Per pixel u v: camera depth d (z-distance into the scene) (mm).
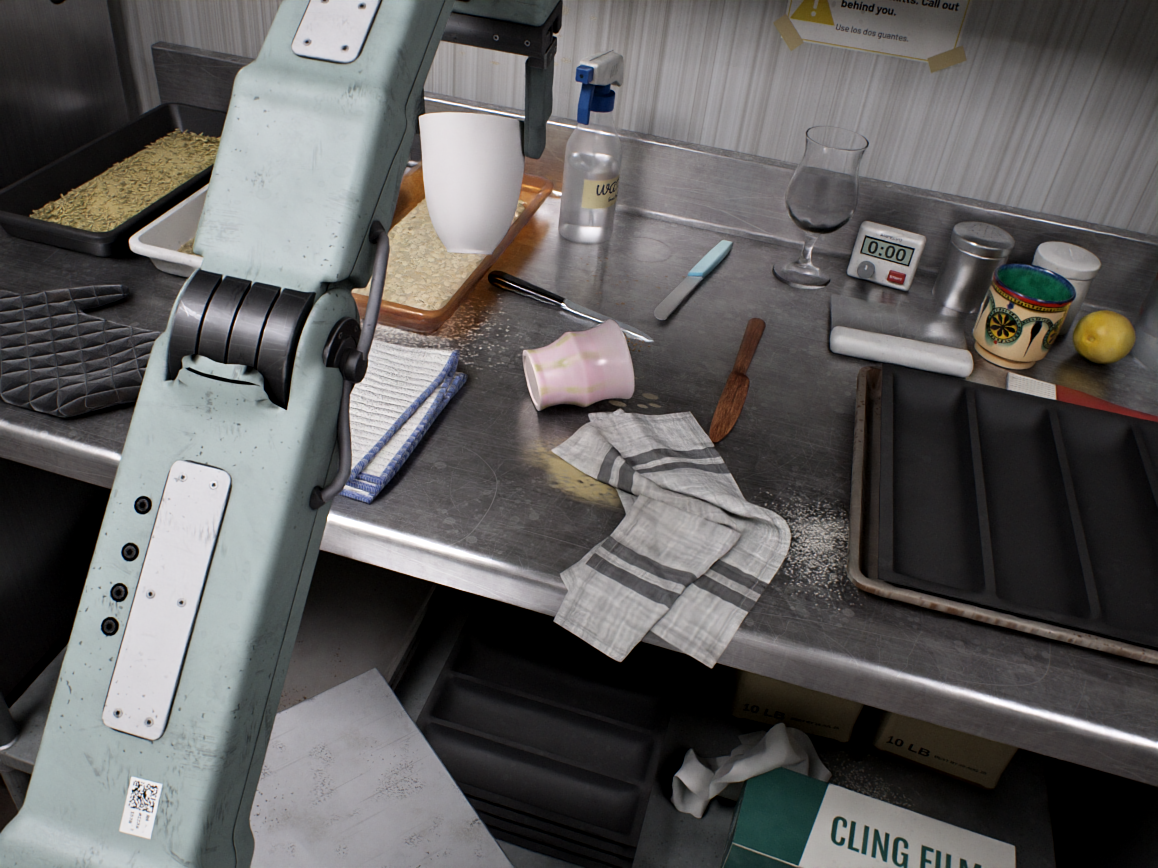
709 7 1174
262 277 437
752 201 1255
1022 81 1123
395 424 874
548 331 1059
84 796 417
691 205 1283
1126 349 1075
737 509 828
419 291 1078
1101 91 1105
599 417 942
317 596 1549
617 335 915
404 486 845
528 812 1215
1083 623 742
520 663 1422
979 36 1109
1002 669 742
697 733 1461
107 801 416
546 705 1346
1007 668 743
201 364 426
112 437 861
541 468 880
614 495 859
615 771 1301
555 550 800
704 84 1228
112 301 1018
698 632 757
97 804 416
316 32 455
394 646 1485
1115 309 1203
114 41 1430
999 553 834
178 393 434
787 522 852
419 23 468
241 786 442
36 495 1460
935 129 1181
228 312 428
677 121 1265
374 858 760
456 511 826
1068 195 1180
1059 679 739
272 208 441
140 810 413
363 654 1468
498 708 1360
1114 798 1357
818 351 1076
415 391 916
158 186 1219
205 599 422
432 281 1095
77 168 1215
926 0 1102
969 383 993
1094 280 1190
